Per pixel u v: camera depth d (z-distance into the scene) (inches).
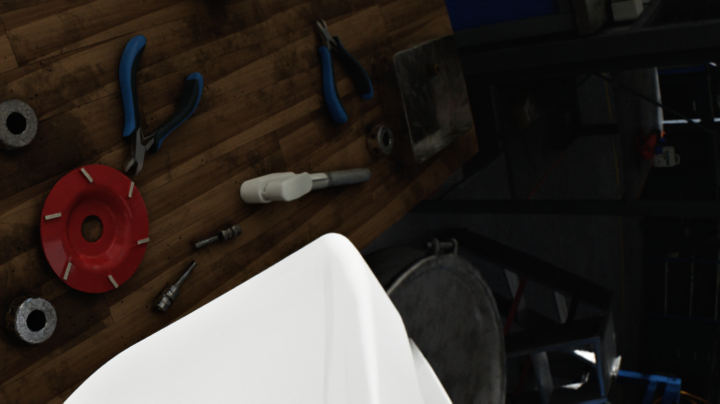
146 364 5.21
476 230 99.15
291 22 24.41
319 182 24.44
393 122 27.53
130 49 20.00
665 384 88.83
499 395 36.51
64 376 19.97
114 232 20.47
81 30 19.76
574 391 72.94
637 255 181.42
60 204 19.13
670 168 177.33
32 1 18.93
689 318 174.51
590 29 46.58
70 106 19.68
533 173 65.59
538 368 71.50
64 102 19.58
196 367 4.45
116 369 5.69
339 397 2.91
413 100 28.99
